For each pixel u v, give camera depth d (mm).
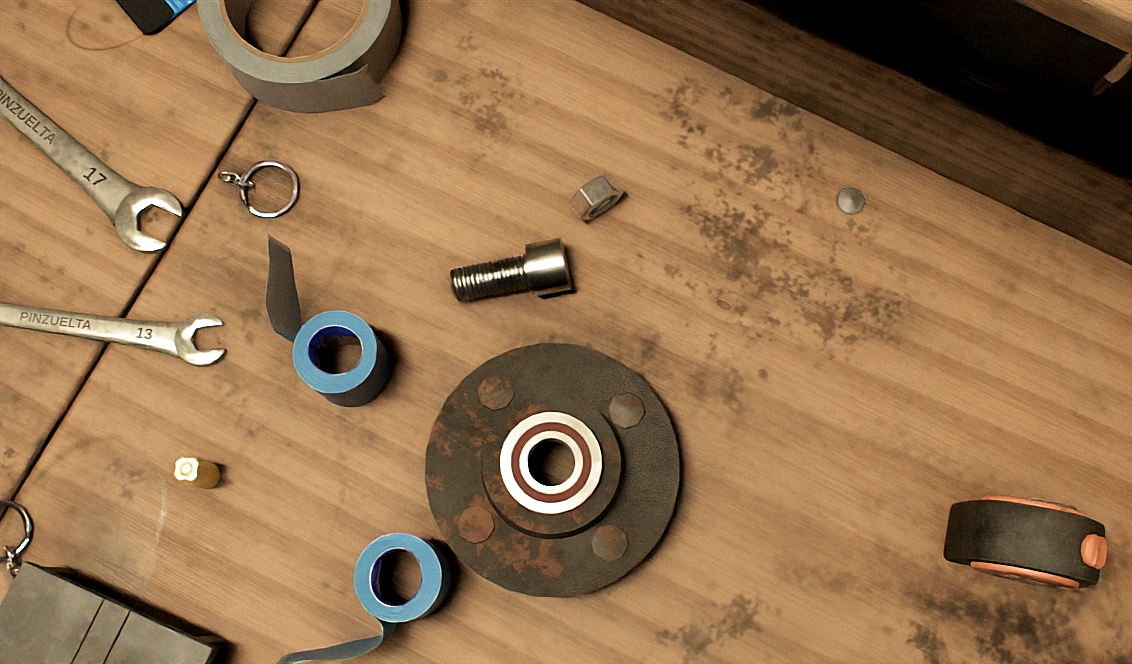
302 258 715
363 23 698
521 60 741
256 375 701
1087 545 613
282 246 717
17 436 694
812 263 714
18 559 679
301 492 687
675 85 737
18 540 682
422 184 724
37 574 636
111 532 682
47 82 738
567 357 671
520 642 669
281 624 672
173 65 740
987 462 689
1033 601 673
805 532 681
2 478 689
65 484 688
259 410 696
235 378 700
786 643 669
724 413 695
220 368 702
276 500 686
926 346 703
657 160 727
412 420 695
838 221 719
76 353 704
